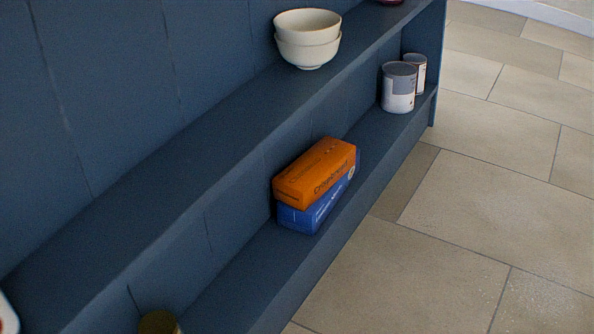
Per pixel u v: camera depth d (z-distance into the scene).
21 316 0.513
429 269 1.177
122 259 0.565
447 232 1.260
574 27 2.266
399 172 1.451
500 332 1.029
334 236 1.166
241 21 0.784
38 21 0.480
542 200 1.322
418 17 1.389
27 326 0.503
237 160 0.686
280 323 1.060
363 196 1.255
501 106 1.699
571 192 1.339
